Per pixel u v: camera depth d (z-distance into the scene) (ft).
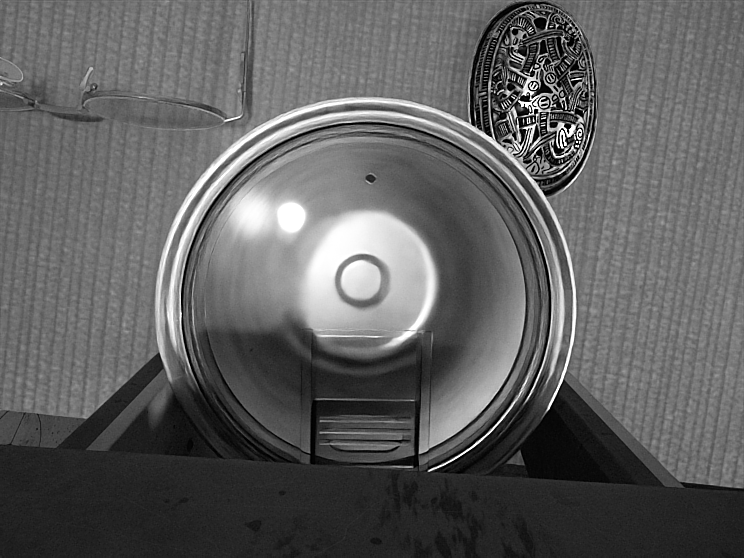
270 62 0.671
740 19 0.690
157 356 0.352
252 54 0.670
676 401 0.716
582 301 0.703
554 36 0.645
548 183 0.675
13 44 0.658
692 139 0.696
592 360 0.708
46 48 0.660
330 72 0.674
